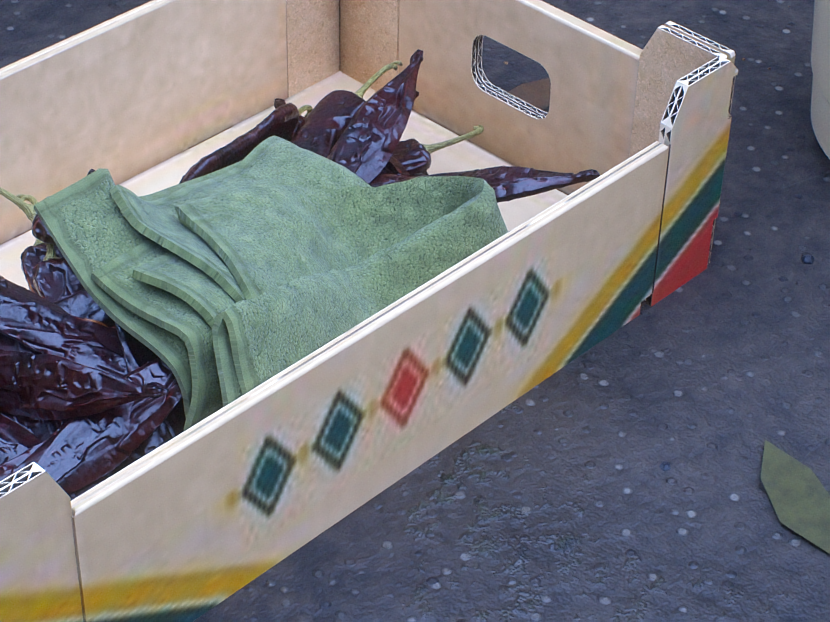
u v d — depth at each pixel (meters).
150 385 0.908
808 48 1.334
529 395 1.055
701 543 0.972
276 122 1.149
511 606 0.937
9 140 1.113
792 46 1.336
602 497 0.996
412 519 0.981
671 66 1.086
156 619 0.904
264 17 1.220
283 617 0.929
